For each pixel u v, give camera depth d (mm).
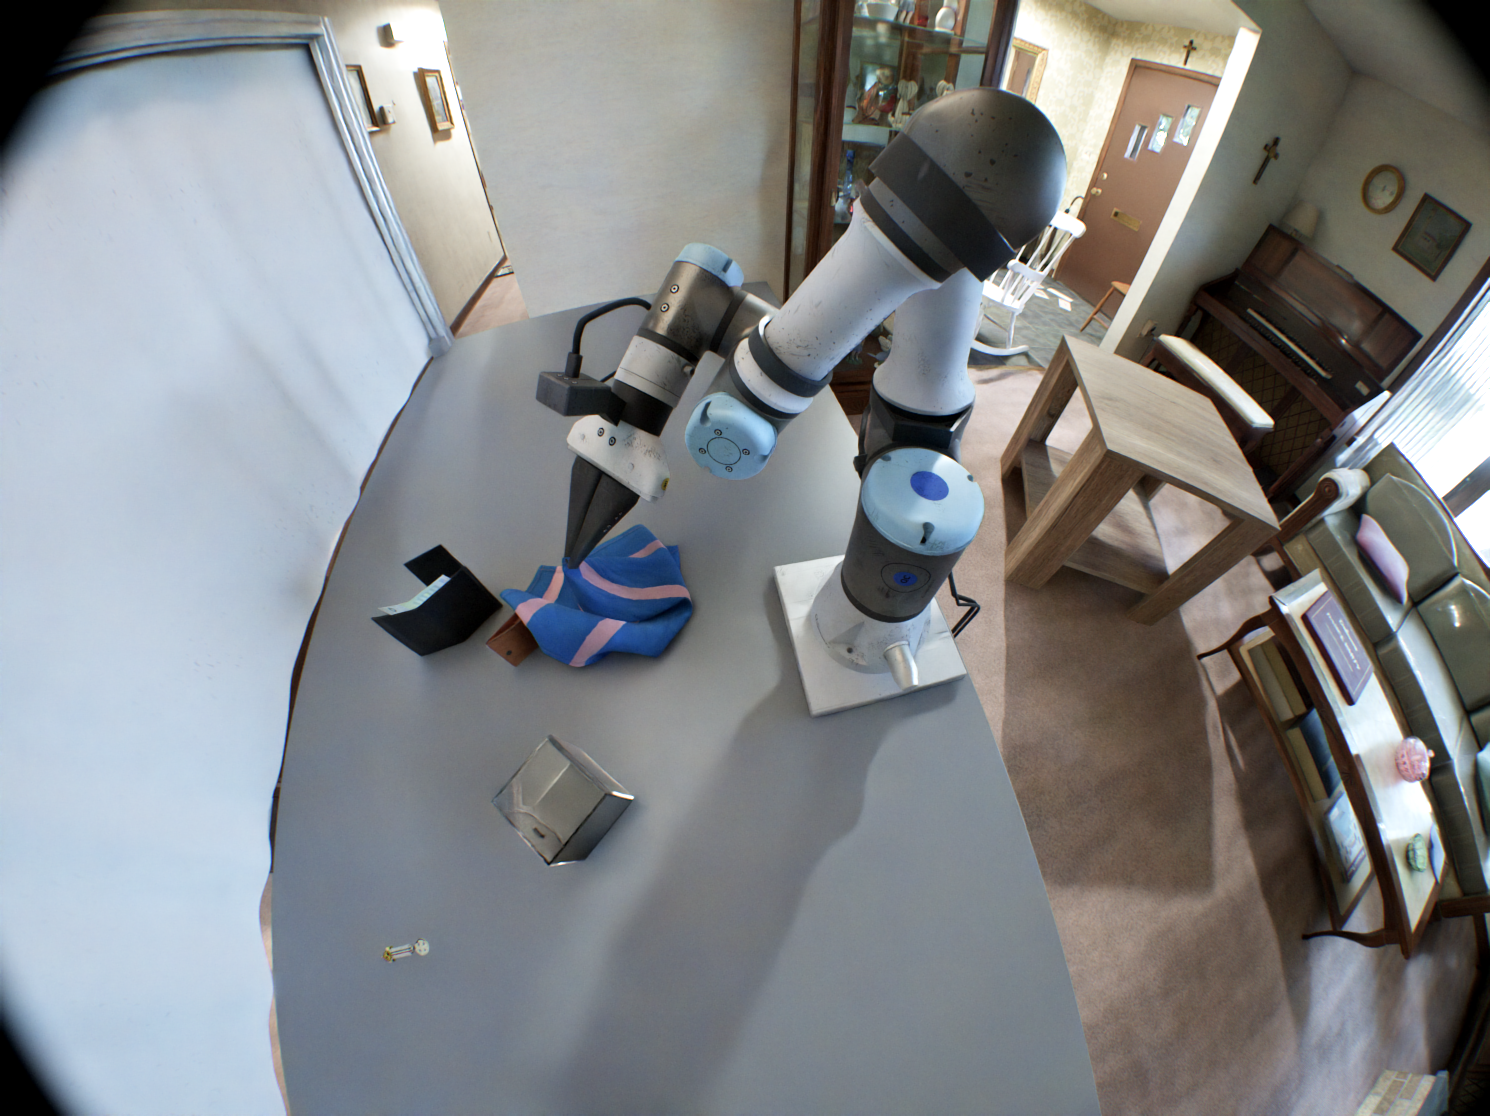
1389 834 432
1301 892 692
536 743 398
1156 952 717
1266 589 1348
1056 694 1137
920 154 124
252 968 200
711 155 1065
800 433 643
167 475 230
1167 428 908
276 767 341
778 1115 225
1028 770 1025
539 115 820
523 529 542
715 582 501
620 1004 275
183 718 228
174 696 222
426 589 373
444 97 1685
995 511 1508
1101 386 983
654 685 435
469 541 532
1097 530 1268
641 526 536
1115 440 848
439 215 2007
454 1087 207
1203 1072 483
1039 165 112
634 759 395
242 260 283
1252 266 1333
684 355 332
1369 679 681
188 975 126
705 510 558
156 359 198
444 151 1905
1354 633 744
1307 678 758
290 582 425
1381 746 565
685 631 468
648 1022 268
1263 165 901
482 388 736
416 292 720
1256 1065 432
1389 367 792
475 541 531
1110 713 1097
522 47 632
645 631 425
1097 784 989
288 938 246
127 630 177
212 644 289
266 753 331
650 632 428
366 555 519
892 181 136
